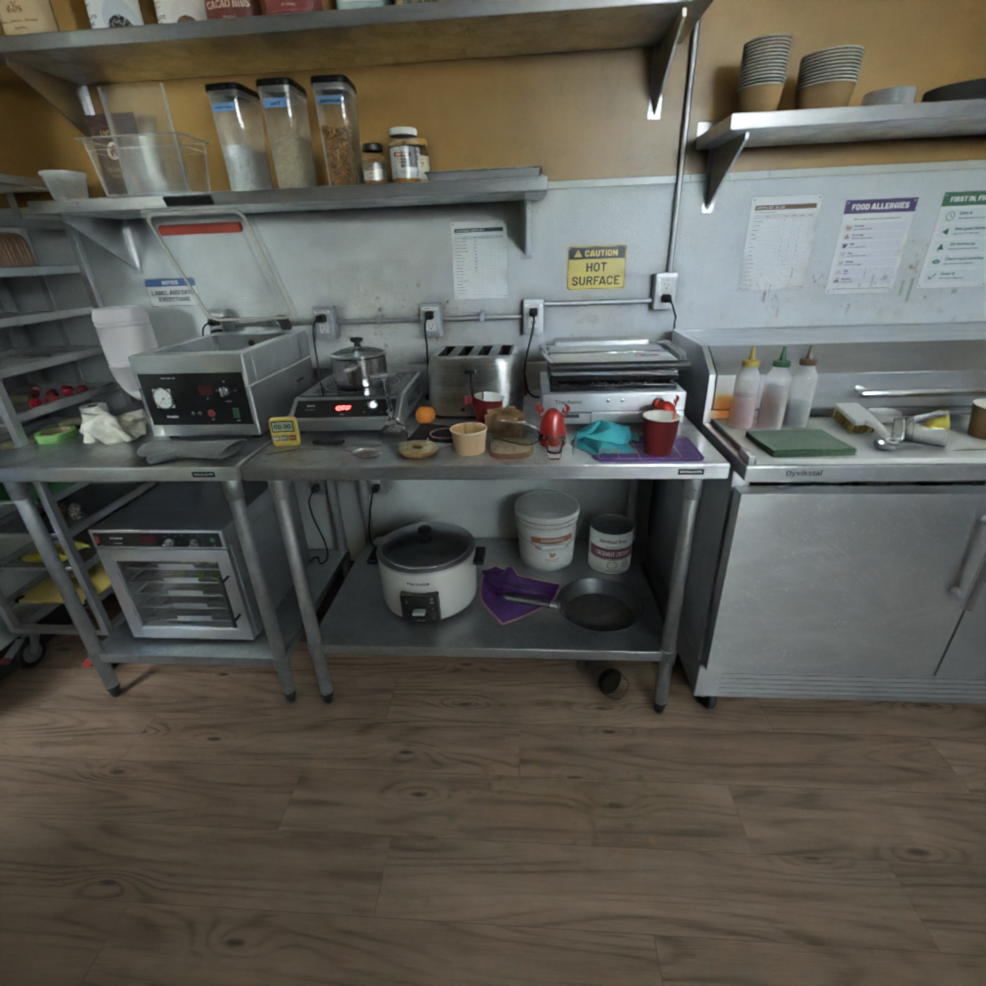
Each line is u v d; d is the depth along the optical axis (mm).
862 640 1359
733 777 1436
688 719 1615
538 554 1899
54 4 1531
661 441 1231
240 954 1110
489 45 1425
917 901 1154
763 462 1165
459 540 1700
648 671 1803
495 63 1520
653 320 1802
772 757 1487
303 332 1760
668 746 1531
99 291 1891
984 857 1230
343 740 1591
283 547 1904
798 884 1193
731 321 1786
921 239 1641
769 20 1437
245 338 1728
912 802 1355
